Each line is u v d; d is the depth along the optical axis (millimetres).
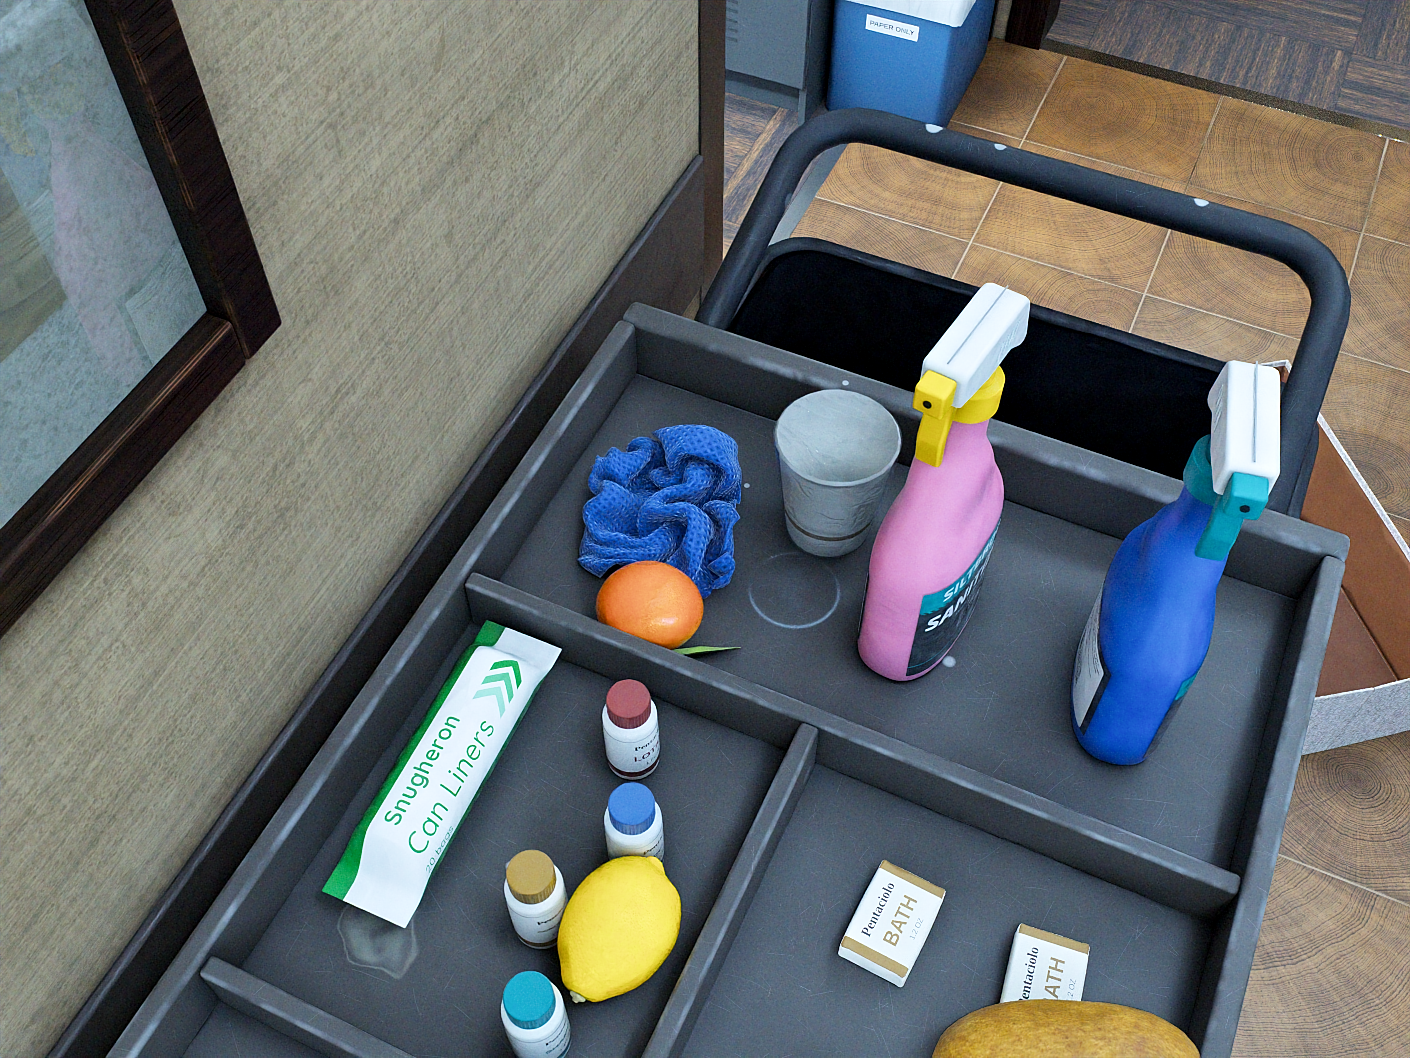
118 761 691
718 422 990
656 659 823
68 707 640
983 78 2830
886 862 778
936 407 652
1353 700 1801
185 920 789
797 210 2595
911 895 767
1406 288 2464
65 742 647
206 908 806
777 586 907
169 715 718
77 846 683
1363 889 1811
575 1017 744
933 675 867
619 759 804
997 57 2871
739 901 736
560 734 844
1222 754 833
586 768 831
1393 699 1832
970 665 871
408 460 864
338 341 744
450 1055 733
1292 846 1847
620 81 960
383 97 705
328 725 869
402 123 729
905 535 769
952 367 653
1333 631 2040
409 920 753
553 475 934
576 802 818
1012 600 899
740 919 761
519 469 902
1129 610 746
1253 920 721
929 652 838
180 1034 721
